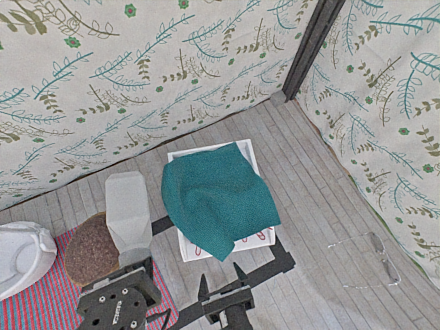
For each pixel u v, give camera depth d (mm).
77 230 595
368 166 679
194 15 441
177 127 764
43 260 596
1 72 394
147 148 787
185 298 653
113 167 776
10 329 640
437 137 489
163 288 658
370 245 695
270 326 631
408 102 503
